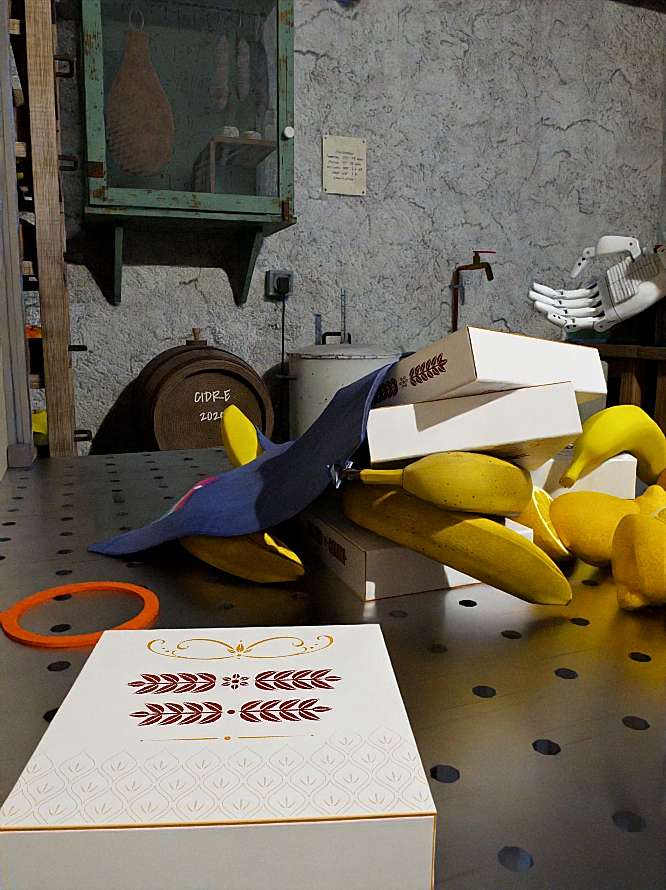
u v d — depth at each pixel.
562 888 0.225
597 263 2.794
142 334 2.215
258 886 0.211
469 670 0.372
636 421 0.576
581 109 2.648
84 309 2.142
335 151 2.324
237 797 0.218
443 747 0.304
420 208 2.469
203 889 0.210
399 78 2.376
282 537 0.604
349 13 2.272
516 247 2.641
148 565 0.533
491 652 0.393
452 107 2.457
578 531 0.514
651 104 2.769
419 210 2.469
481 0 2.433
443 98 2.437
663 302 2.140
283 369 2.404
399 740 0.249
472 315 2.628
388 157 2.407
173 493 0.758
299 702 0.274
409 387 0.464
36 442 1.105
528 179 2.613
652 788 0.274
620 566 0.450
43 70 0.961
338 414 0.489
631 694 0.346
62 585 0.490
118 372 2.204
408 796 0.219
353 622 0.433
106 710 0.267
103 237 2.127
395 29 2.343
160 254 2.187
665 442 0.623
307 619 0.437
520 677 0.364
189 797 0.217
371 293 2.469
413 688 0.354
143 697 0.276
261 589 0.486
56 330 1.024
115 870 0.207
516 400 0.442
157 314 2.219
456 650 0.395
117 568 0.525
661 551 0.432
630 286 0.805
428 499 0.417
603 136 2.695
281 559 0.485
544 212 2.679
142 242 2.165
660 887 0.224
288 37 1.860
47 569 0.522
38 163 0.979
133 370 2.222
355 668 0.302
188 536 0.526
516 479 0.445
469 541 0.428
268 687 0.285
